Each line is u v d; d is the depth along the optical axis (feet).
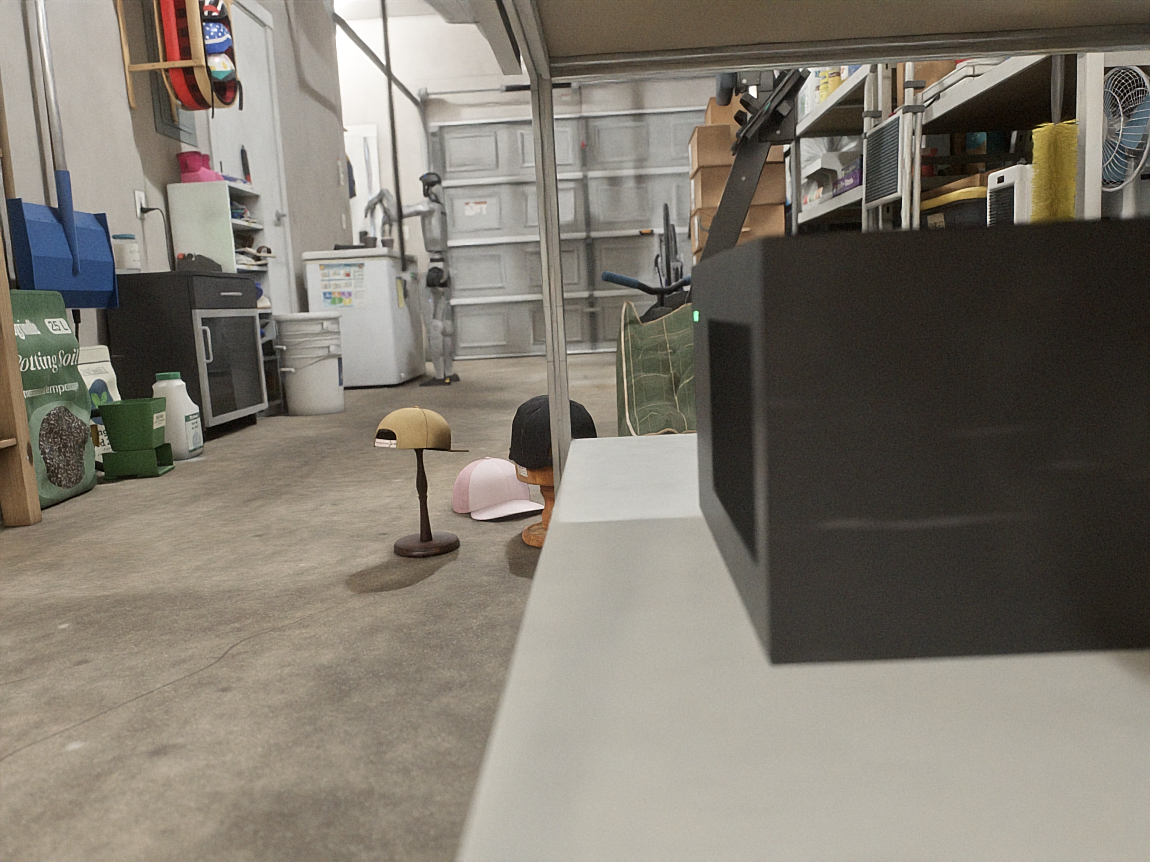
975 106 8.086
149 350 10.722
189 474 8.674
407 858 2.363
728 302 2.085
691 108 24.722
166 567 5.358
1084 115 5.595
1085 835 1.150
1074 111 8.531
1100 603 1.695
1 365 6.539
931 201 8.637
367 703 3.332
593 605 2.154
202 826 2.559
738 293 1.918
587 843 1.200
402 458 8.953
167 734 3.153
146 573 5.248
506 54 4.062
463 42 24.808
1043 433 1.649
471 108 25.074
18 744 3.123
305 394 13.289
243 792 2.737
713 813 1.254
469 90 24.687
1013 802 1.235
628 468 3.900
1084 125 5.602
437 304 18.002
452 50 24.849
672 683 1.691
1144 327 1.613
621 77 4.510
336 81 21.074
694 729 1.504
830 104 11.722
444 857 2.359
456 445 9.625
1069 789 1.257
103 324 10.750
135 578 5.154
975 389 1.641
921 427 1.655
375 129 25.167
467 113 25.098
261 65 16.306
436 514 6.397
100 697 3.499
